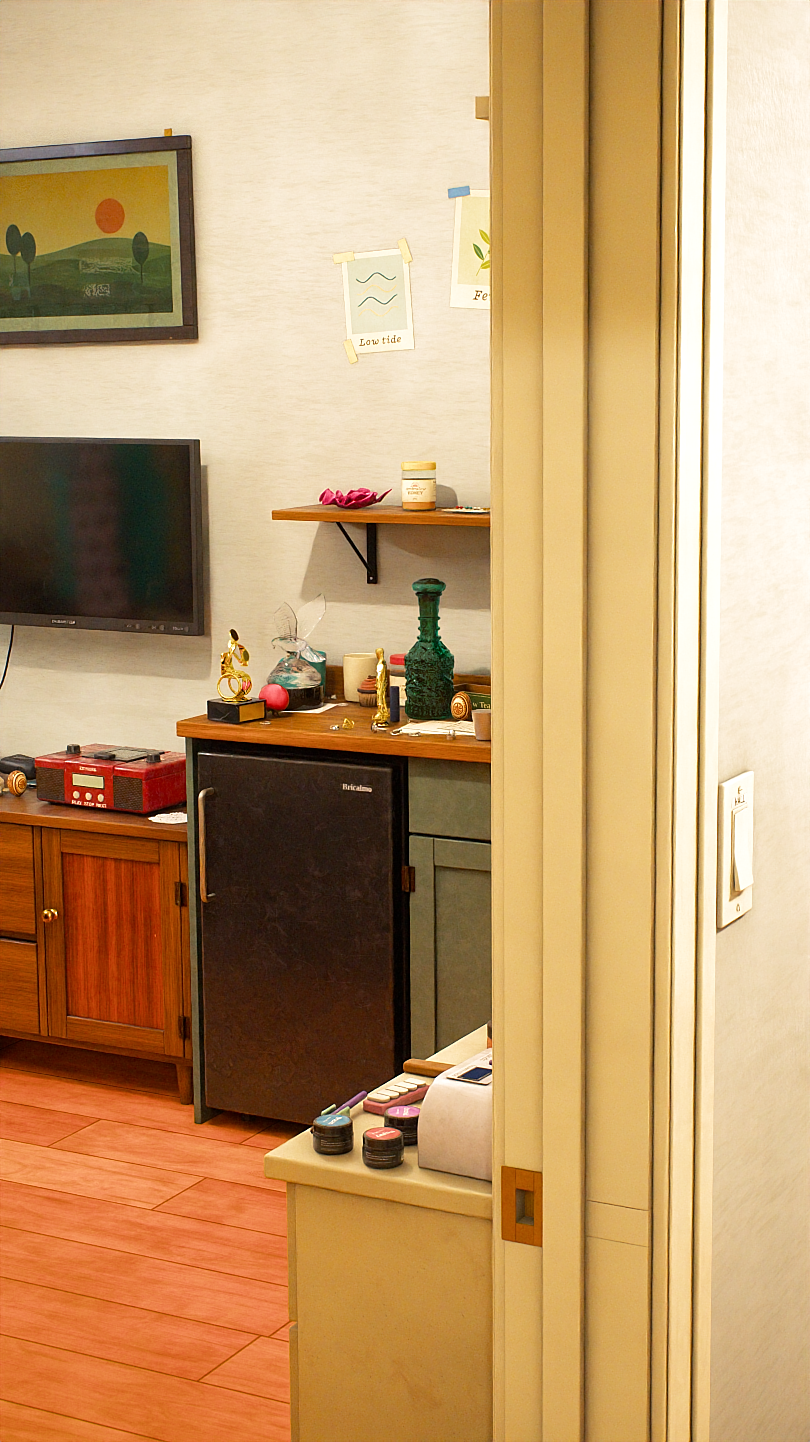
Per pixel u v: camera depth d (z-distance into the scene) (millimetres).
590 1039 1762
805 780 2023
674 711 1702
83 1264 4163
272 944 4726
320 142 4957
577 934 1742
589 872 1742
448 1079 2478
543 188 1669
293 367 5068
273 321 5075
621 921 1735
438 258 4865
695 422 1702
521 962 1781
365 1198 2471
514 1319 1830
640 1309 1775
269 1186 4536
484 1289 2417
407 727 4630
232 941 4772
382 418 4982
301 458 5091
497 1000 1802
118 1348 3815
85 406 5343
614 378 1676
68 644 5463
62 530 5280
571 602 1705
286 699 4761
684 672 1716
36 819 5025
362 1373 2505
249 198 5059
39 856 5054
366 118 4897
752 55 1790
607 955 1745
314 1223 2507
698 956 1777
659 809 1714
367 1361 2500
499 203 1705
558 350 1681
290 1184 2529
